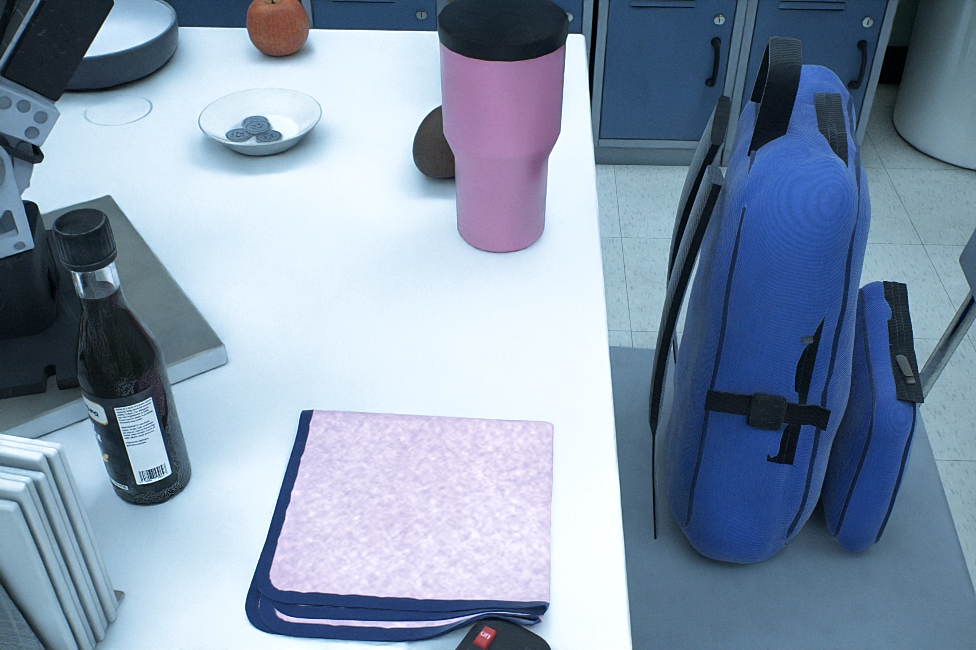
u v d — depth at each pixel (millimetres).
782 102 732
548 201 879
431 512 609
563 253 820
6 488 453
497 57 705
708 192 754
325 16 2185
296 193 889
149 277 765
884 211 2238
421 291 782
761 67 801
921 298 2000
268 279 793
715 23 2158
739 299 750
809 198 708
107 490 628
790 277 725
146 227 848
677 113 2291
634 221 2206
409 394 694
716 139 829
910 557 948
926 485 1015
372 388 698
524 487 624
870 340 891
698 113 2289
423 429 657
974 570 1501
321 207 872
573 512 615
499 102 727
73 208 838
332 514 607
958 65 2262
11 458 468
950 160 2379
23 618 498
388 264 809
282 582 570
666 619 896
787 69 731
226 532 603
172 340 709
